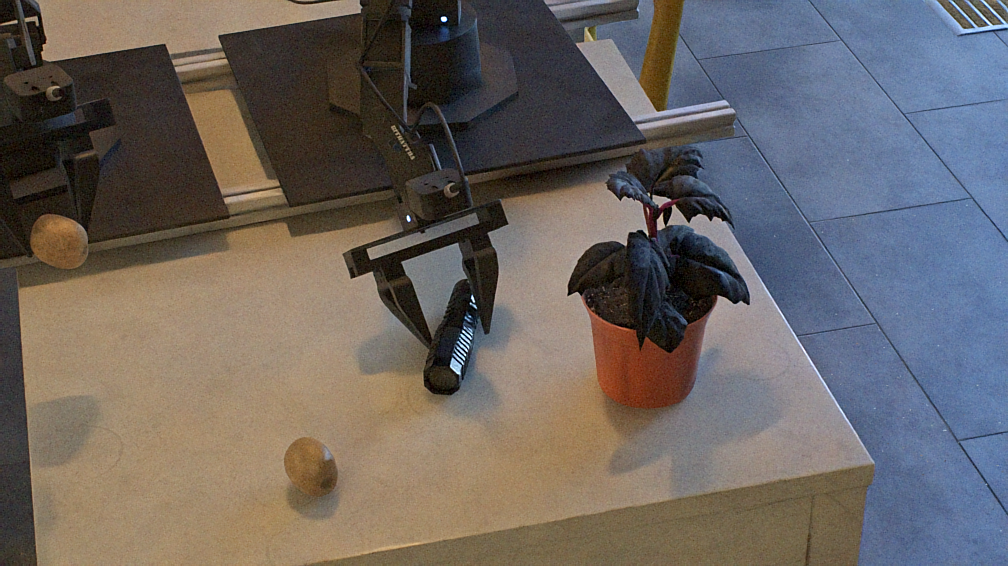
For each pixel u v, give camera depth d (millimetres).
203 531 1611
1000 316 3099
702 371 1774
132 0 2406
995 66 3766
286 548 1592
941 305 3127
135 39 2322
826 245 3273
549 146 2033
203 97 2205
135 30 2341
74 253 1654
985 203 3370
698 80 3742
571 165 2070
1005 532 2688
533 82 2144
